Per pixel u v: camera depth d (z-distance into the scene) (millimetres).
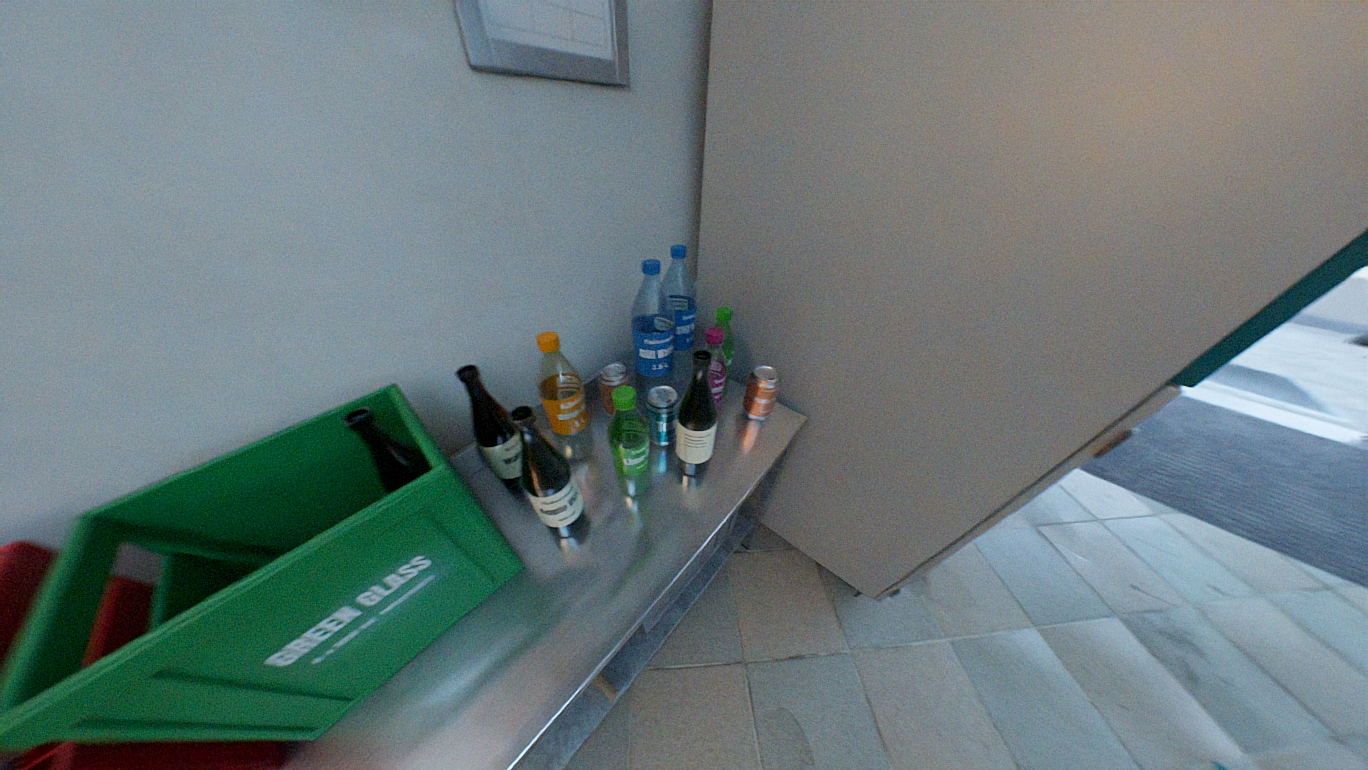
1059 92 310
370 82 294
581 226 549
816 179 511
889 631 927
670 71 530
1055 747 719
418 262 396
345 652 289
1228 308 302
